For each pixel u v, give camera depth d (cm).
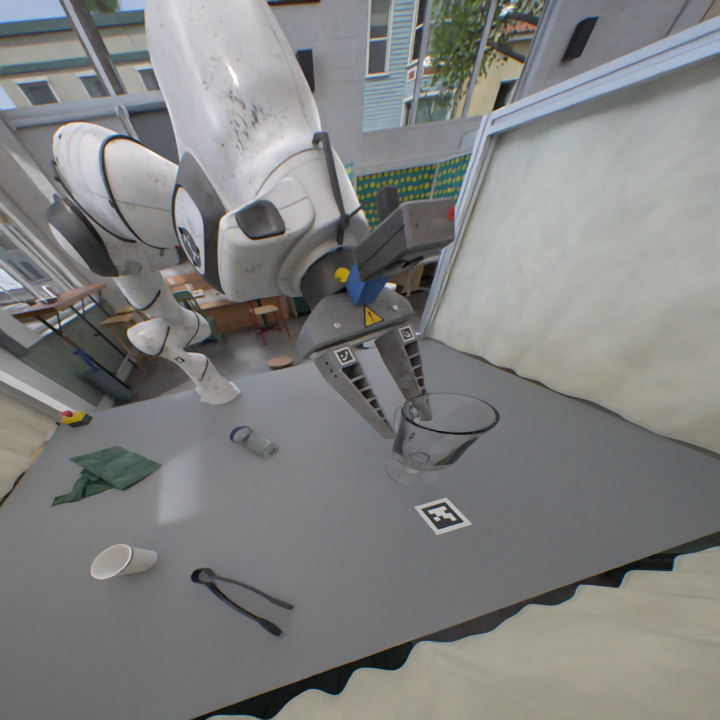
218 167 14.9
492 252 73.2
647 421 58.4
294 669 35.4
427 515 50.0
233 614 41.5
